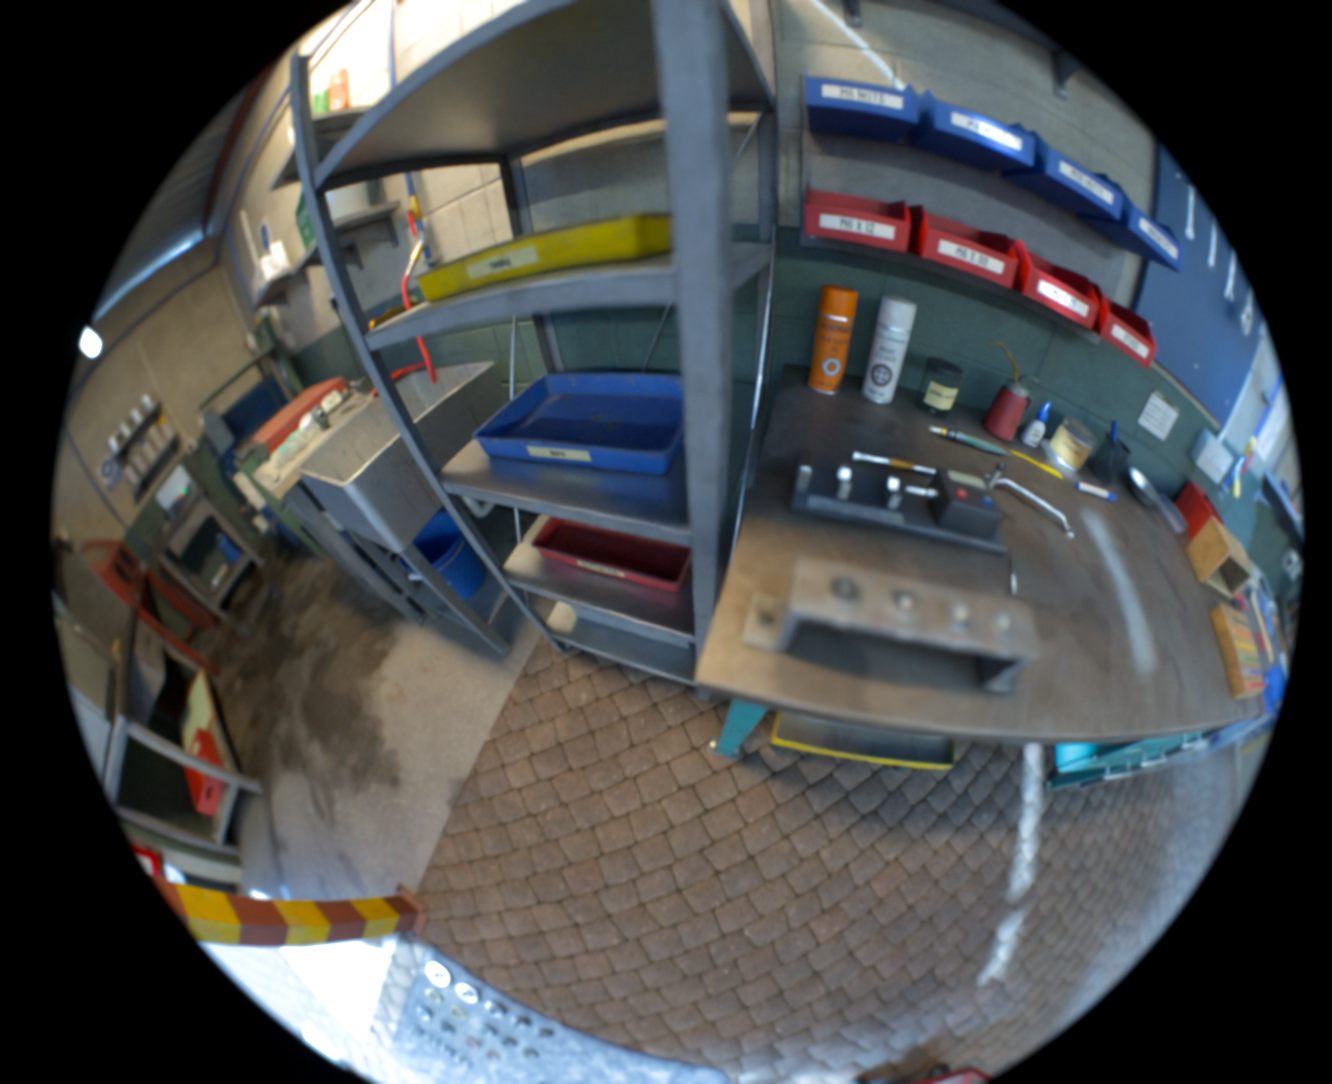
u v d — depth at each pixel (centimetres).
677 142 14.4
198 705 65.8
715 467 36.6
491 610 114.8
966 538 34.1
